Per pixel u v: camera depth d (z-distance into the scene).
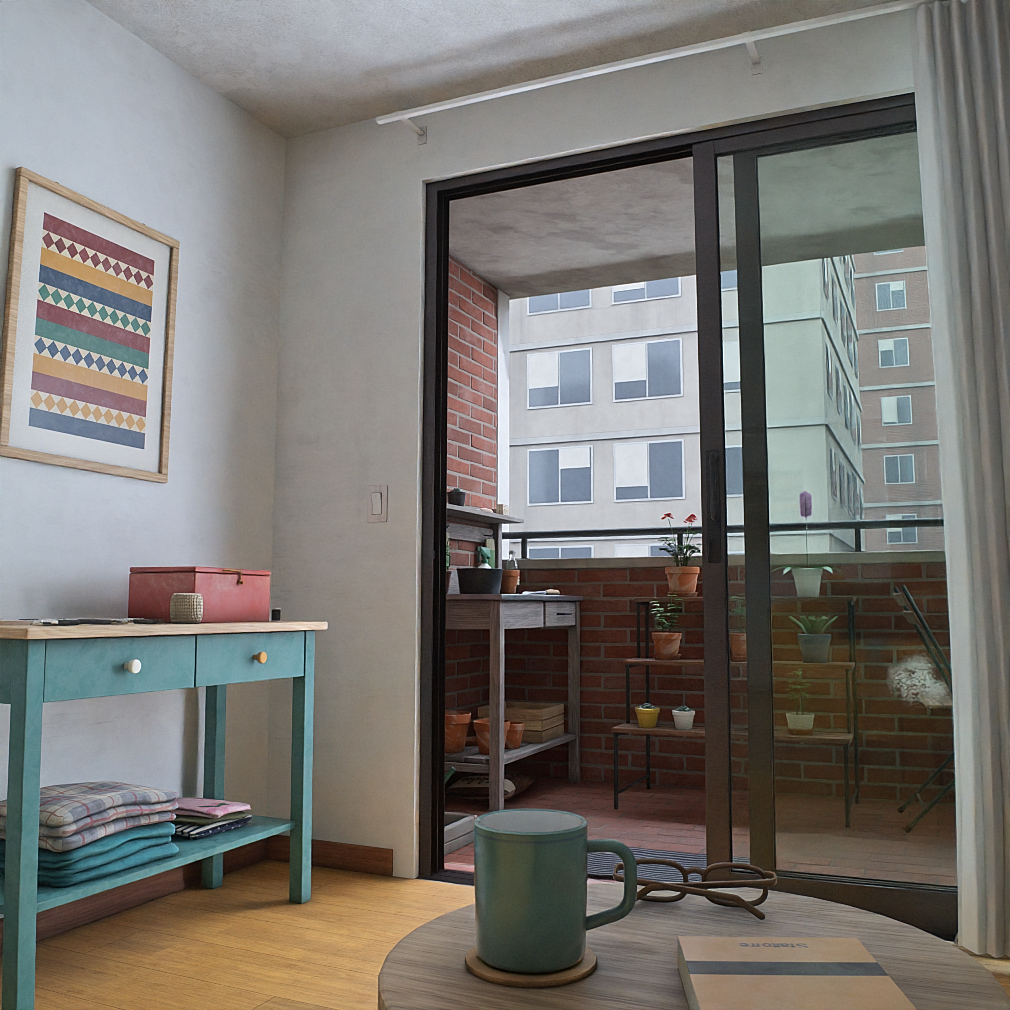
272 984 2.029
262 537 3.125
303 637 2.661
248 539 3.061
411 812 2.870
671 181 3.655
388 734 2.927
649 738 4.277
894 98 2.532
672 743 4.326
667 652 4.013
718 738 2.565
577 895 0.665
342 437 3.100
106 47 2.584
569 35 2.703
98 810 2.054
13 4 2.309
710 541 2.609
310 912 2.521
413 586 2.942
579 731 4.447
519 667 4.660
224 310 2.998
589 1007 0.607
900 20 2.515
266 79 2.930
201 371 2.893
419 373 3.012
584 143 2.855
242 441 3.054
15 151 2.308
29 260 2.324
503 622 3.731
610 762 4.435
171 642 2.201
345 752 2.982
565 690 4.557
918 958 0.684
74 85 2.480
